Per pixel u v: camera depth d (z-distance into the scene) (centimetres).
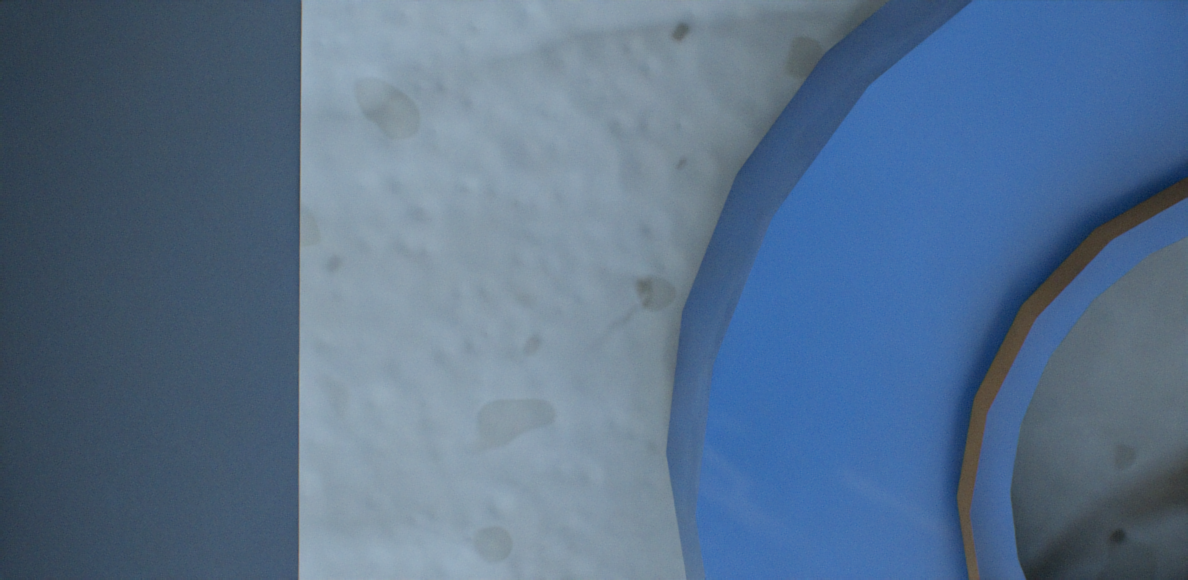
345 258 15.1
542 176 15.1
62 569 7.0
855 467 14.2
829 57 14.6
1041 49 13.7
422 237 15.1
